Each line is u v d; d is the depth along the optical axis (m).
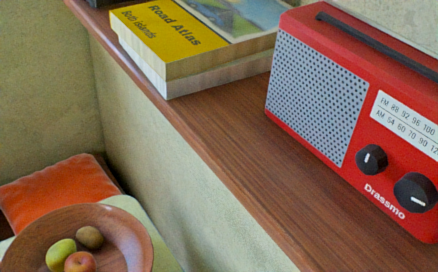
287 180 0.374
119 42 0.534
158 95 0.457
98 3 0.600
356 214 0.350
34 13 1.290
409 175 0.309
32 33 1.321
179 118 0.430
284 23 0.368
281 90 0.402
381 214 0.352
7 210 1.411
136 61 0.498
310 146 0.396
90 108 1.605
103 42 0.549
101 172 1.545
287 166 0.387
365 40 0.331
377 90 0.313
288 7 0.541
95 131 1.682
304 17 0.366
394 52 0.315
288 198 0.358
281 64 0.389
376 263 0.316
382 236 0.335
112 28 0.514
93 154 1.745
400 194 0.313
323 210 0.351
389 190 0.337
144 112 1.211
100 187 1.470
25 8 1.267
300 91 0.381
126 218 1.060
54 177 1.488
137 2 0.625
